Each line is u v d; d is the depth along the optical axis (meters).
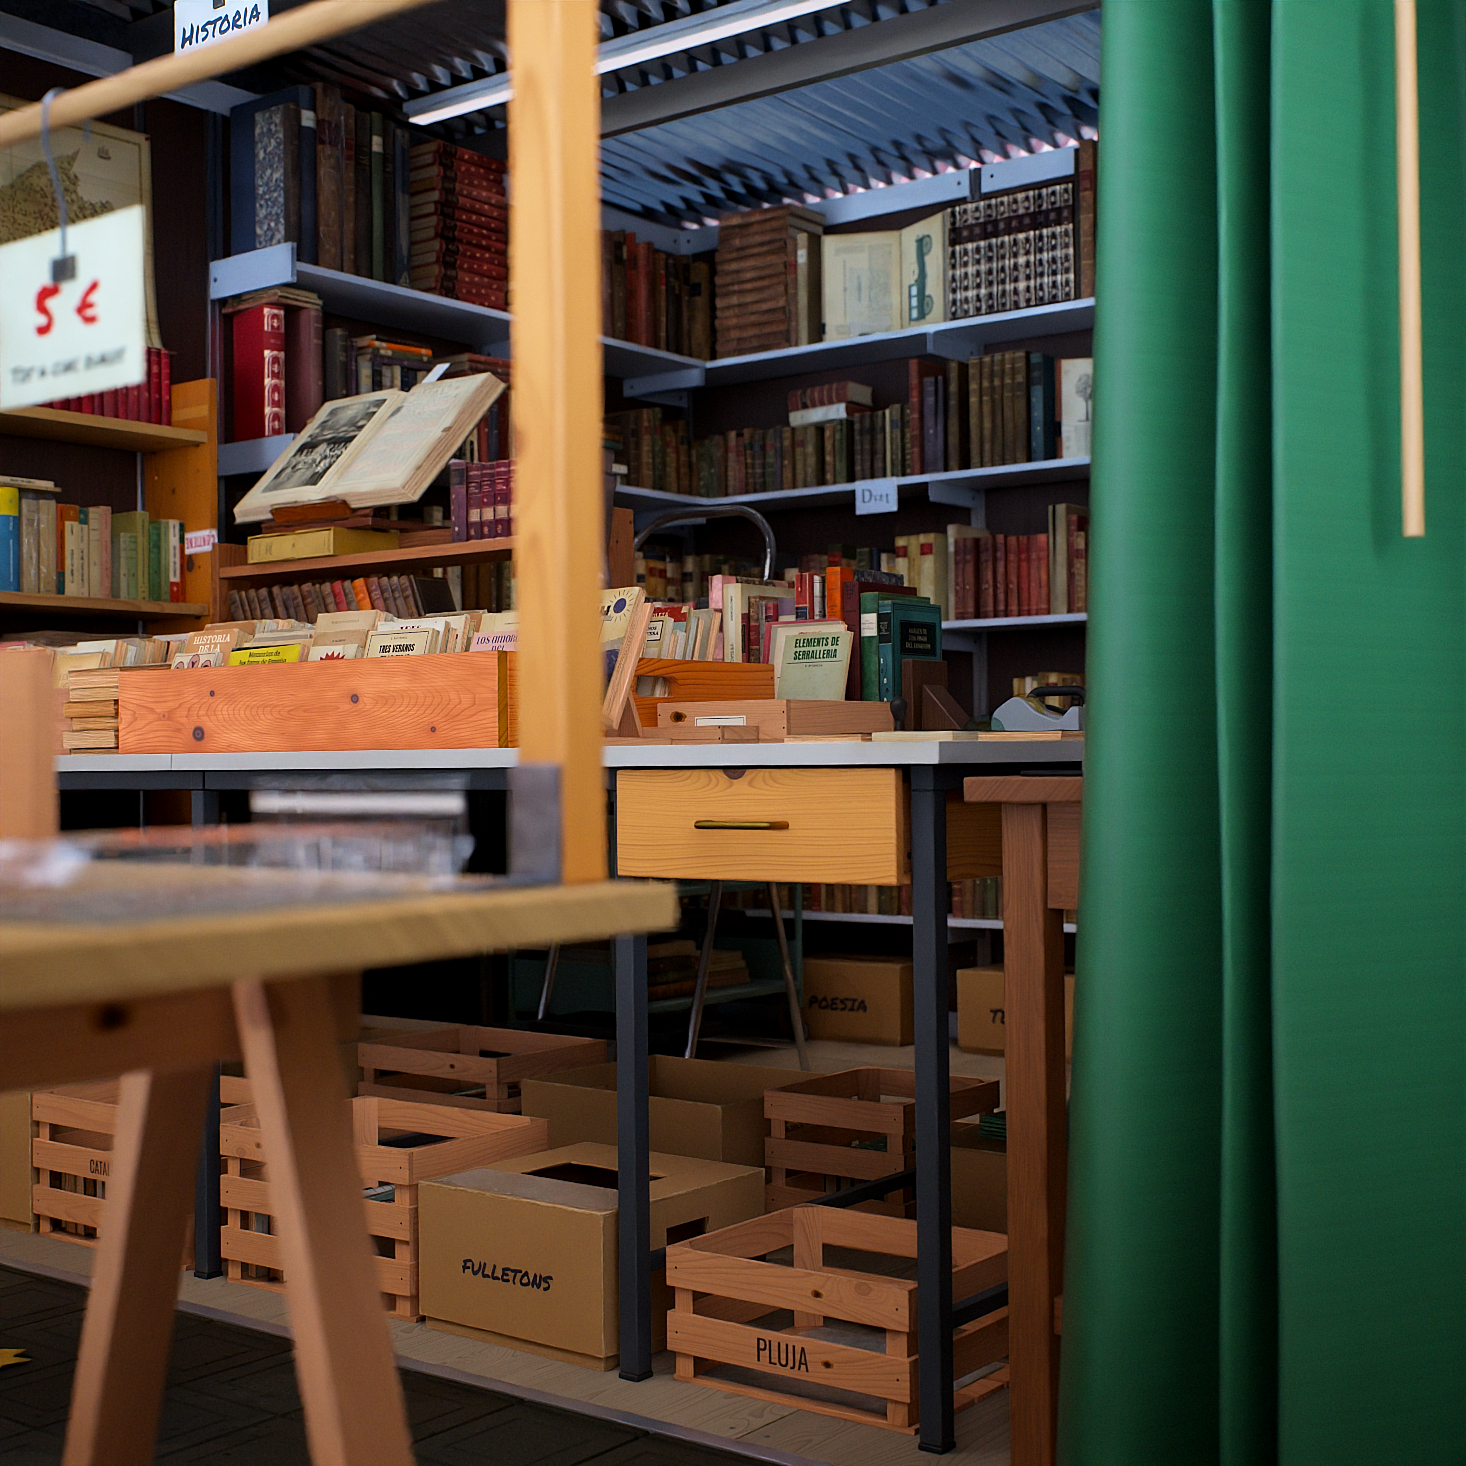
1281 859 1.527
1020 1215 2.148
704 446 5.779
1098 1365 1.659
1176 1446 1.677
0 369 1.280
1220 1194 1.689
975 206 5.220
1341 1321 1.534
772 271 5.635
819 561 5.534
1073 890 2.122
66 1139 3.354
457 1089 4.087
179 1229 1.106
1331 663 1.551
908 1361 2.282
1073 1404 1.693
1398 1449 1.549
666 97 4.874
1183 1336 1.676
